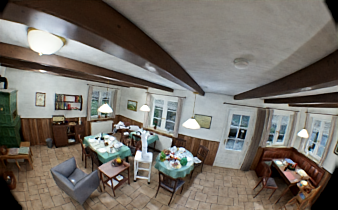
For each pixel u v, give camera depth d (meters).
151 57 0.510
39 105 1.584
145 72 1.407
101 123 3.890
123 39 0.334
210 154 2.952
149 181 1.925
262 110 2.269
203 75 1.125
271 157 1.852
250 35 0.286
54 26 0.139
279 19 0.133
